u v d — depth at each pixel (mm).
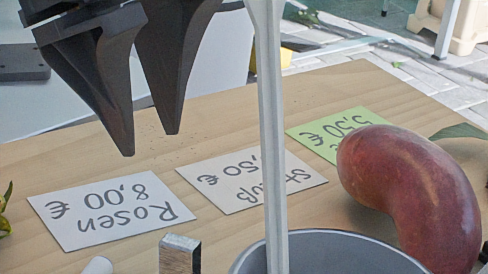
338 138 793
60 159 701
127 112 464
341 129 808
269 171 409
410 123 841
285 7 3303
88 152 716
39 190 660
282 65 2799
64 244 607
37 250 599
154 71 495
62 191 661
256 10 385
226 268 613
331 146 778
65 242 609
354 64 941
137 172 701
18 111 845
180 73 472
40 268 583
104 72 431
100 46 406
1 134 804
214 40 1712
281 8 394
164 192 680
